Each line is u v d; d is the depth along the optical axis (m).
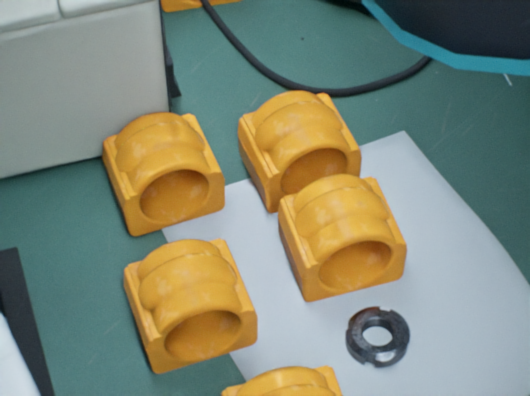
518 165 0.547
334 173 0.532
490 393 0.467
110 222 0.525
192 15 0.614
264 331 0.487
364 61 0.592
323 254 0.473
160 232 0.521
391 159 0.548
